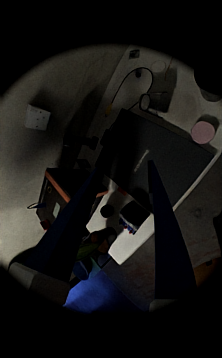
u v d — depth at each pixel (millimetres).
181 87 406
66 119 575
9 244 787
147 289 1361
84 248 504
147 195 512
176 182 444
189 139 418
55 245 52
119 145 560
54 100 478
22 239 870
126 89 529
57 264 51
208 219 972
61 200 488
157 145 468
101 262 1752
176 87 416
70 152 724
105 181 649
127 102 534
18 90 359
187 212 1067
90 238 614
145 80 476
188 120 412
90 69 491
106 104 597
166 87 436
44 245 53
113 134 571
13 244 821
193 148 401
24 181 610
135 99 512
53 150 631
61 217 65
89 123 691
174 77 413
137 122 501
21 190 627
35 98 421
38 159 597
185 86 398
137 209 516
